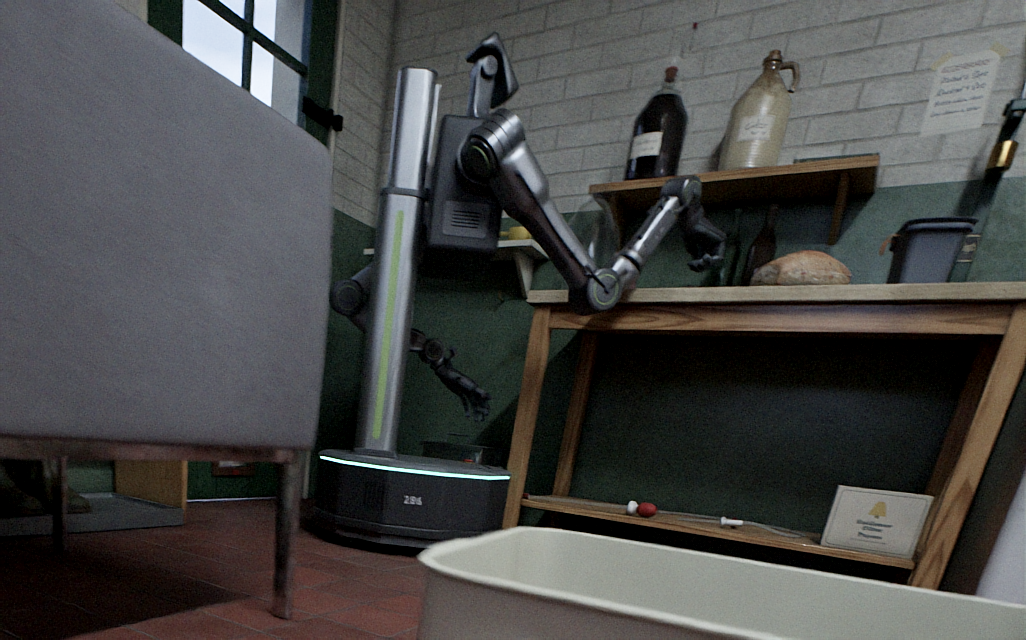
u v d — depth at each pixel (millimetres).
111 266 708
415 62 2614
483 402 2302
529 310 2551
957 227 1483
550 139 2391
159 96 711
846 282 1668
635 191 2104
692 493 2353
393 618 1259
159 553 1586
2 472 1676
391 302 1802
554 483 2558
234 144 805
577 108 2322
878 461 2042
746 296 1697
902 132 1870
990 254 1819
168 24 1929
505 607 523
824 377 2077
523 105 2420
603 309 1711
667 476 2389
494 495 1895
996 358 1476
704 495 2333
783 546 1808
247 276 867
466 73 2512
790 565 2227
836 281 1661
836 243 1998
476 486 1829
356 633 1145
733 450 2256
